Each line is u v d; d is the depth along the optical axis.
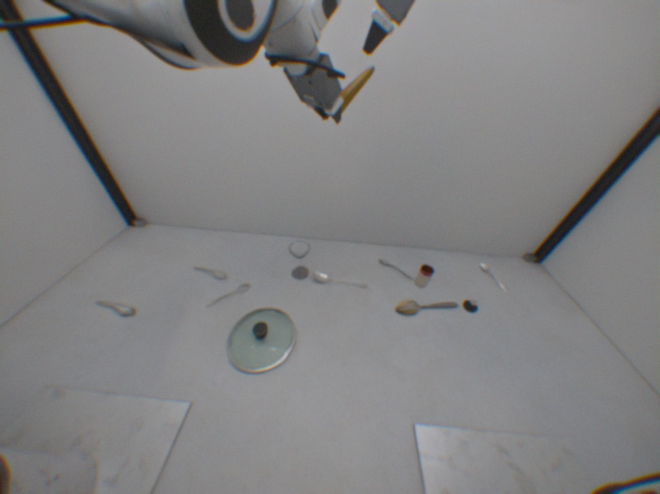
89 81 0.617
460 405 0.503
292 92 0.605
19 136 0.573
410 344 0.606
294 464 0.414
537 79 0.551
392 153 0.690
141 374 0.510
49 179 0.644
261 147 0.704
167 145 0.719
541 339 0.640
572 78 0.544
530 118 0.605
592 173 0.686
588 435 0.473
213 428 0.446
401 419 0.477
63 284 0.680
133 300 0.655
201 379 0.511
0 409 0.443
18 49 0.554
